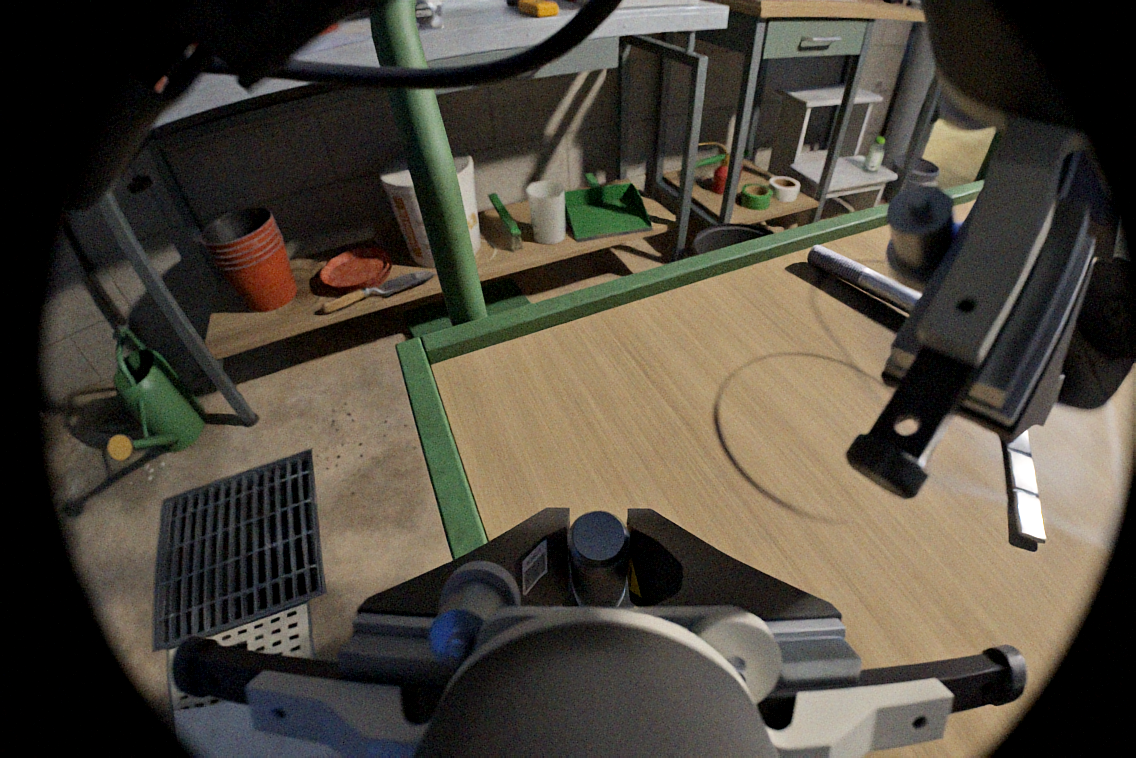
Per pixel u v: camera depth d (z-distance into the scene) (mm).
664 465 243
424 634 94
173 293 1378
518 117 1523
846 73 1883
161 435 1102
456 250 274
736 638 73
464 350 302
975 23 59
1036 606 182
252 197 1322
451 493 221
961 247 81
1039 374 75
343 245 1545
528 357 301
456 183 256
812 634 93
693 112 1260
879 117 2198
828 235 387
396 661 87
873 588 196
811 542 212
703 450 249
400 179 1214
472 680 64
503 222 1449
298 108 1188
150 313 1378
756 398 274
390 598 104
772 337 310
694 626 77
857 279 336
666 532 150
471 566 95
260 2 63
